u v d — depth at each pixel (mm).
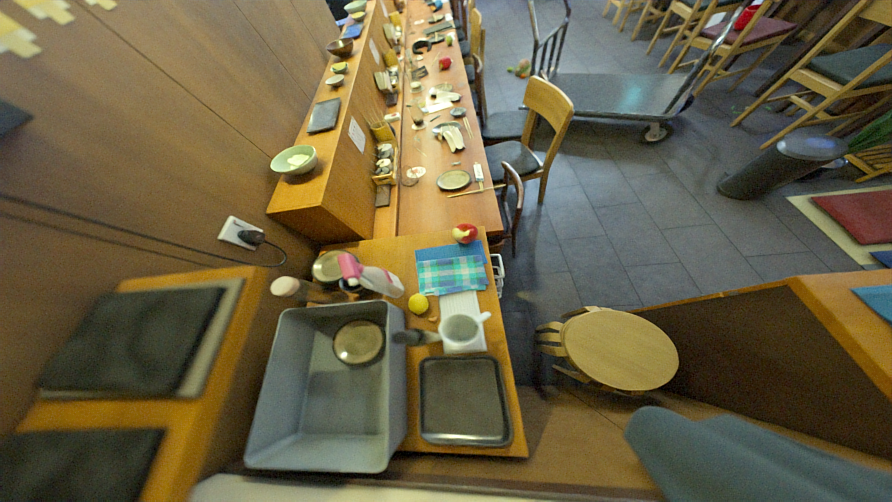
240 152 628
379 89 1284
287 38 895
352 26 1350
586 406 814
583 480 403
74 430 263
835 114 1583
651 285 1304
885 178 1323
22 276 303
